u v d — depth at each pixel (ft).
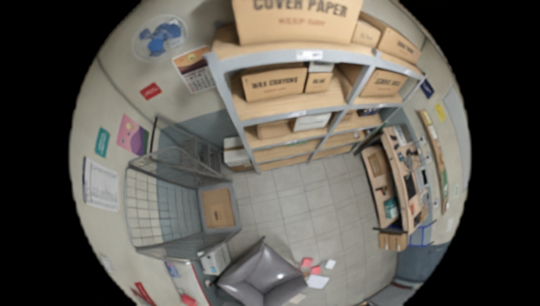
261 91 2.626
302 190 6.740
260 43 1.491
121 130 2.311
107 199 1.464
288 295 3.206
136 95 2.556
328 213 6.304
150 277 1.636
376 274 4.635
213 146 6.382
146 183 3.184
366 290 4.249
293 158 6.878
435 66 1.320
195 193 6.342
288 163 6.801
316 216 6.288
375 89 2.652
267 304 3.112
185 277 2.529
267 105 2.829
